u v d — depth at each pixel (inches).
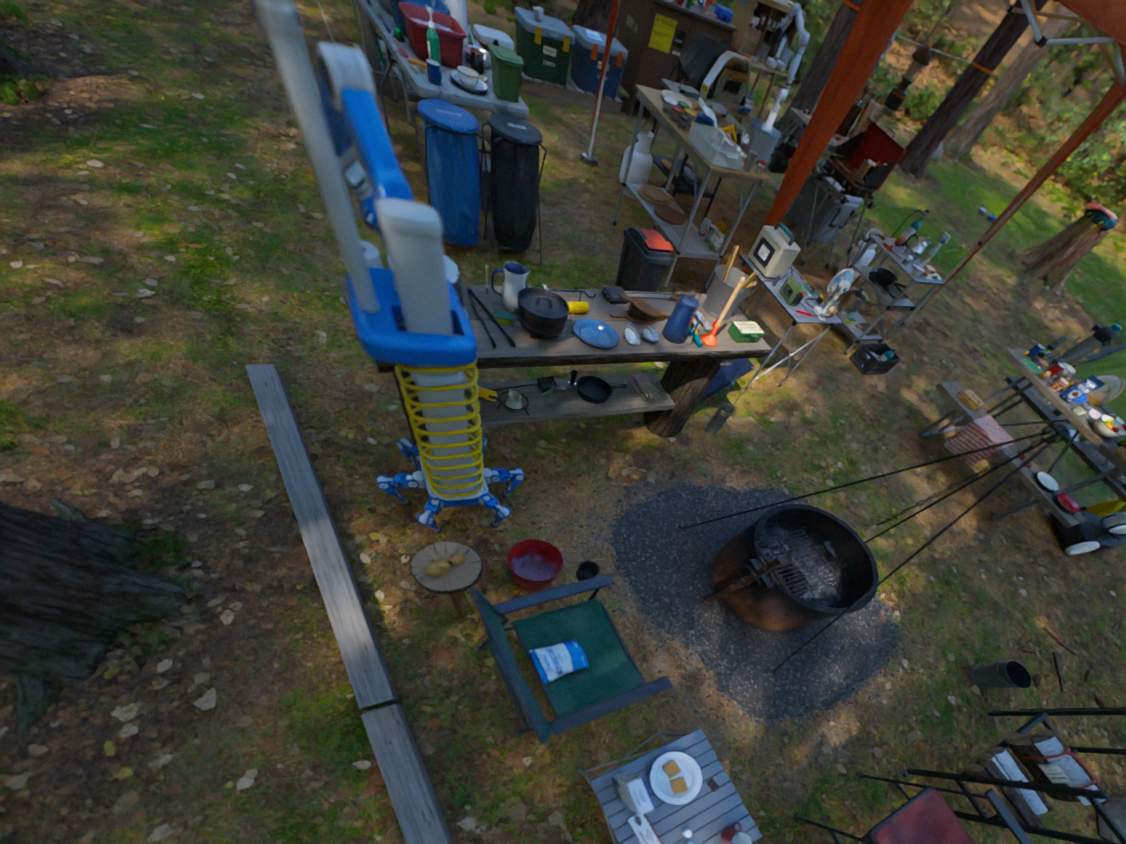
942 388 127.28
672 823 54.47
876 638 99.85
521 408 79.36
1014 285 244.31
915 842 64.63
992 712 98.84
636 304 71.23
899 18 78.76
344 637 64.68
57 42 106.05
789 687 87.47
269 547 70.22
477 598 40.95
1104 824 94.19
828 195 174.43
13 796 50.46
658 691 53.26
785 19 174.04
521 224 111.97
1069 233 248.55
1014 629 115.43
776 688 86.33
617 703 51.14
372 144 34.78
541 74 166.38
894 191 254.96
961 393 125.62
